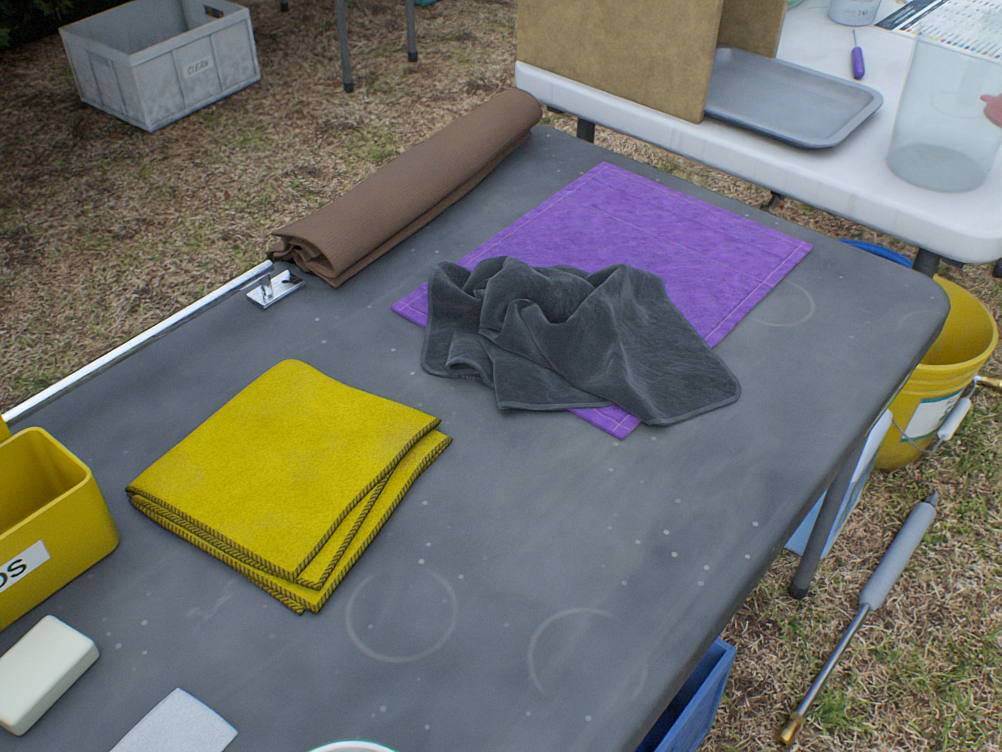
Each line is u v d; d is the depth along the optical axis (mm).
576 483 655
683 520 631
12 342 1886
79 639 542
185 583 592
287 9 3115
